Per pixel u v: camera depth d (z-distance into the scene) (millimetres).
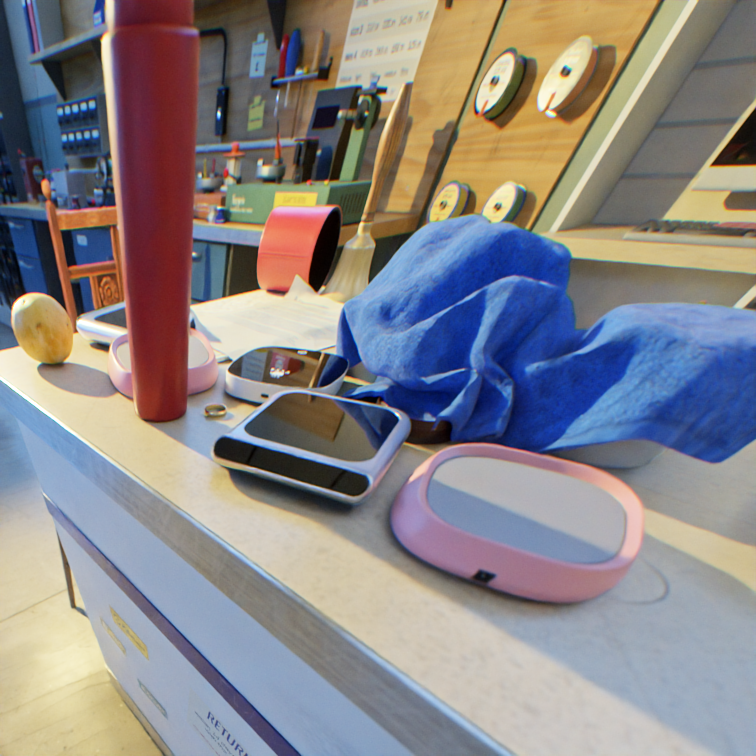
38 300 337
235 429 234
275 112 1392
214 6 1404
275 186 1143
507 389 226
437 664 148
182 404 288
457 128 1109
